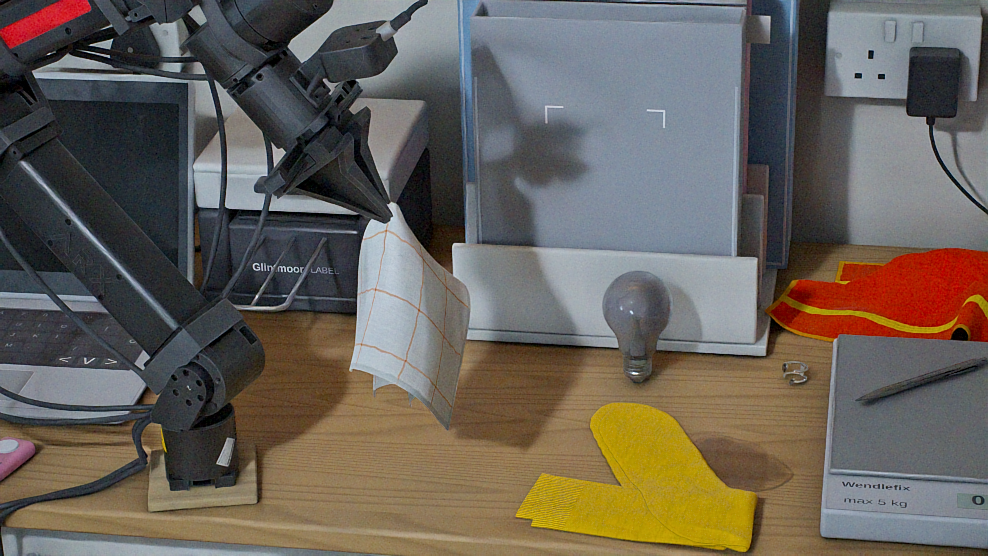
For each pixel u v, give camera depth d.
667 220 1.971
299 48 2.247
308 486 1.813
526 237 2.003
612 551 1.717
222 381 1.730
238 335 1.764
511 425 1.896
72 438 1.896
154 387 1.756
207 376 1.734
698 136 1.930
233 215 2.085
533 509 1.766
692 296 1.978
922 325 2.042
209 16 1.590
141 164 2.085
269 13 1.566
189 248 2.089
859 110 2.171
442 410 1.698
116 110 2.081
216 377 1.732
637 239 1.984
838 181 2.208
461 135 2.258
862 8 2.103
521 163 1.971
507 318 2.021
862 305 2.074
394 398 1.946
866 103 2.167
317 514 1.772
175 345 1.734
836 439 1.790
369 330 1.662
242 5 1.573
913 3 2.112
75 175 1.761
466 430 1.890
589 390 1.950
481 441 1.873
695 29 1.888
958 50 2.075
